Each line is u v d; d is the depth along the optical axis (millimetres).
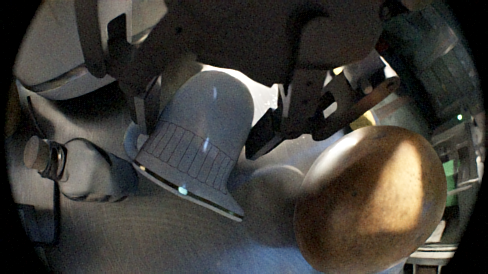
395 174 61
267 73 56
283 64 53
